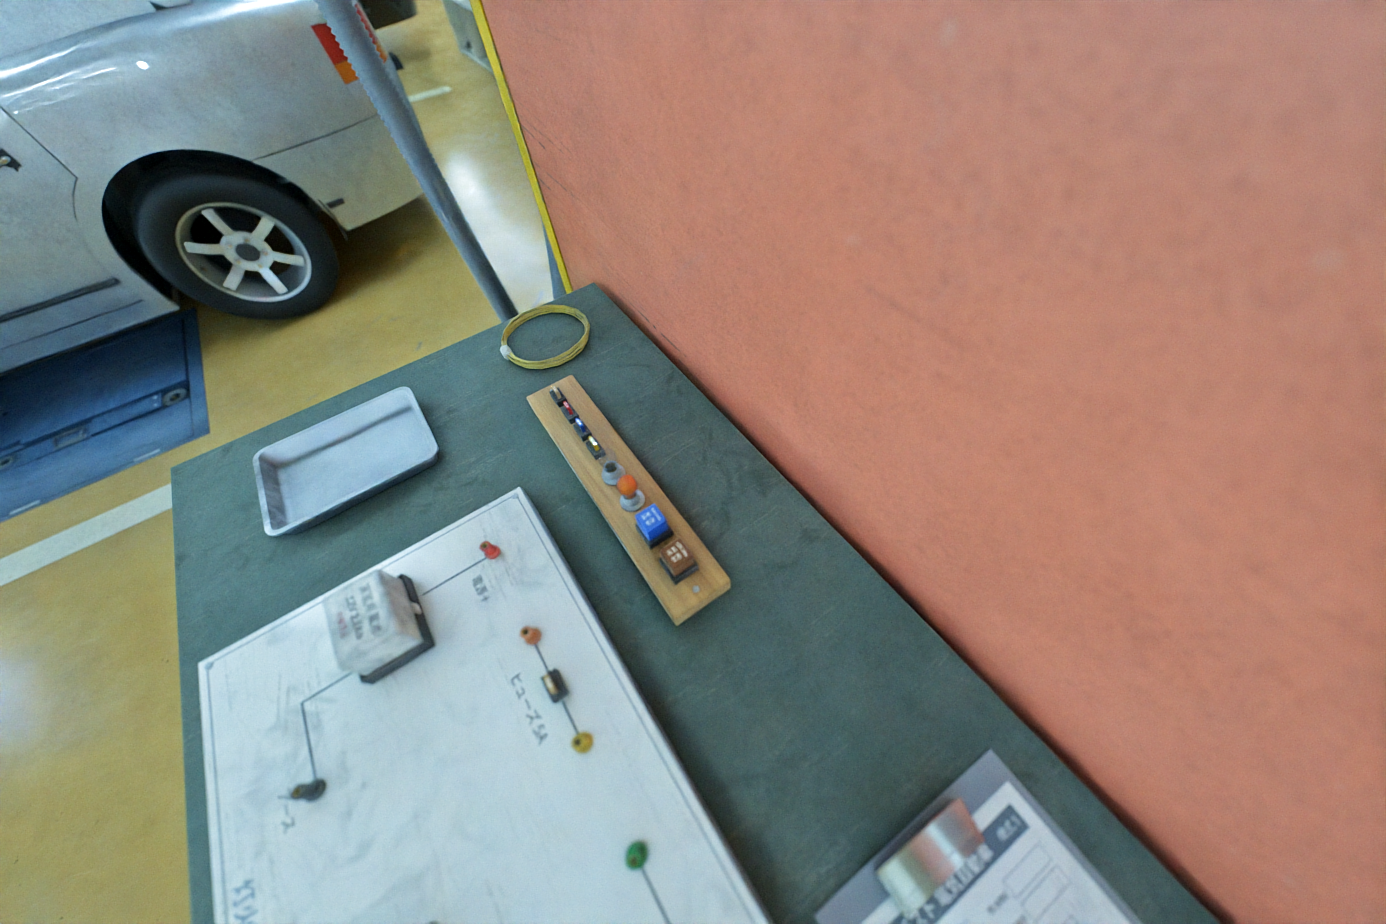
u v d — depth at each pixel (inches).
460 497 24.38
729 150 15.54
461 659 18.11
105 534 61.46
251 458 26.57
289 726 17.11
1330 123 5.94
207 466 26.41
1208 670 11.02
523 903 14.07
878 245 12.57
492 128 128.07
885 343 14.19
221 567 22.84
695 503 23.46
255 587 22.16
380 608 17.20
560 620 18.75
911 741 17.37
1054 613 14.14
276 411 72.43
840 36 10.53
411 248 96.39
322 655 18.47
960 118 9.38
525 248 94.20
